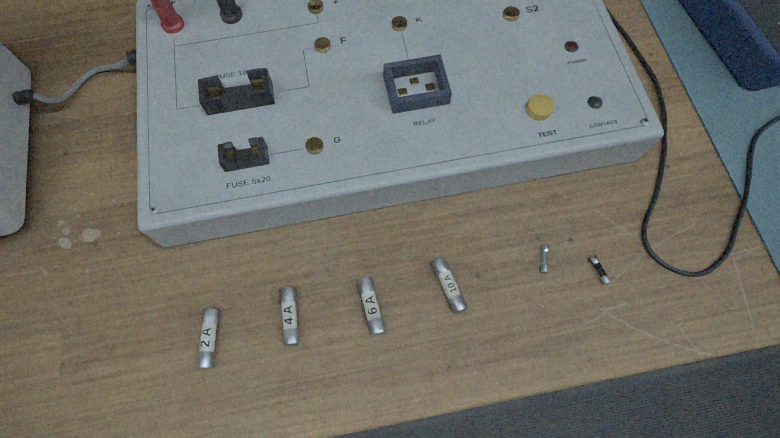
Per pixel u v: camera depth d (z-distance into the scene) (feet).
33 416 0.993
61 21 1.376
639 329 1.032
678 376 3.643
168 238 1.064
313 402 0.992
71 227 1.144
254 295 1.076
